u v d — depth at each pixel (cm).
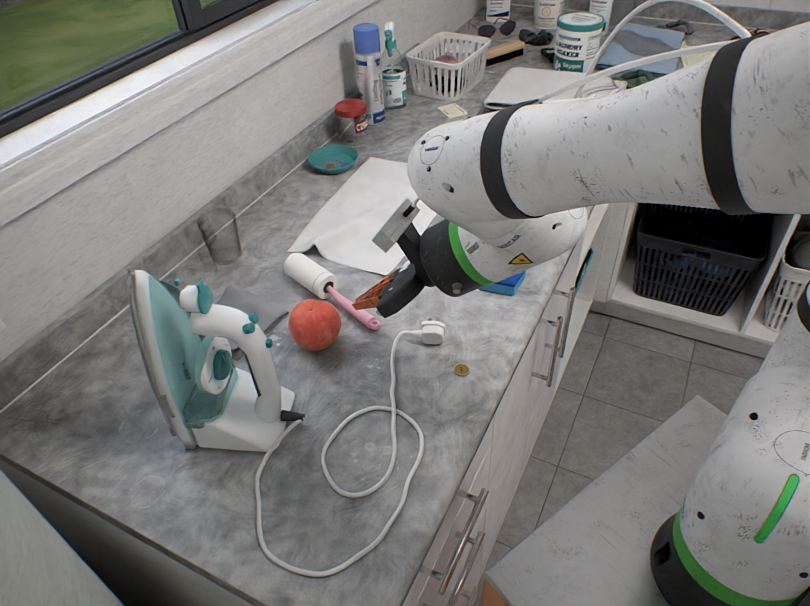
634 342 217.2
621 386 202.6
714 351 212.2
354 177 137.2
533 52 190.0
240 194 127.3
